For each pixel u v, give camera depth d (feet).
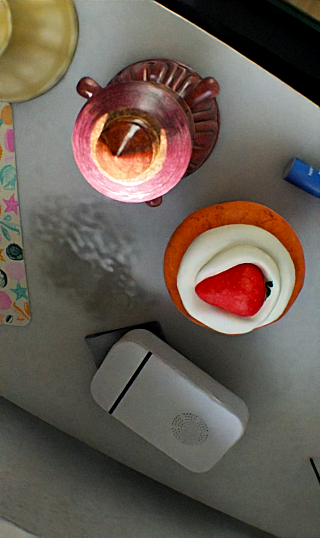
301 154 0.882
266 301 0.776
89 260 1.015
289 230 0.784
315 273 0.967
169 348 0.999
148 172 0.596
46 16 0.780
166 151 0.585
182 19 0.815
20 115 0.914
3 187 0.971
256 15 3.019
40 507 1.053
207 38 0.823
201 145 0.828
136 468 1.228
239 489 1.218
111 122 0.568
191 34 0.824
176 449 0.984
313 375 1.058
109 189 0.626
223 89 0.855
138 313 1.046
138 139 0.530
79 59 0.862
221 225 0.777
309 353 1.038
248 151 0.892
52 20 0.792
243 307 0.735
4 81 0.826
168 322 1.048
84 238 0.997
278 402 1.096
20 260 1.030
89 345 1.072
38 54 0.801
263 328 1.027
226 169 0.910
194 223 0.793
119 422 1.172
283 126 0.867
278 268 0.762
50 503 1.078
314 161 0.883
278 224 0.777
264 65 3.583
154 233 0.975
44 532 1.001
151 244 0.985
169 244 0.823
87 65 0.865
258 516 1.254
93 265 1.018
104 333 1.076
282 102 0.850
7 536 0.725
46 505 1.067
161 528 1.188
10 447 1.151
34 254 1.025
